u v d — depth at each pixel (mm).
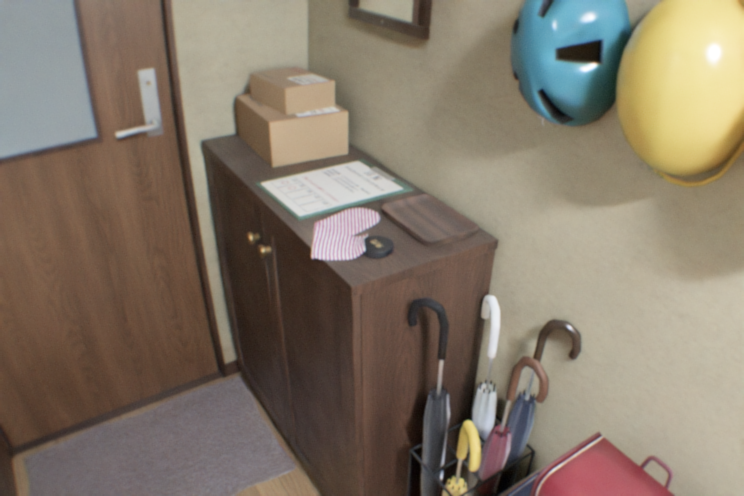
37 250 1463
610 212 977
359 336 1112
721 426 922
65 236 1500
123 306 1729
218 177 1536
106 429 1793
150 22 1364
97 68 1337
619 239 980
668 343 963
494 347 1254
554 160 1041
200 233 1740
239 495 1684
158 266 1744
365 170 1449
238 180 1377
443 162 1307
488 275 1271
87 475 1647
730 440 915
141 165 1550
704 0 655
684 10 657
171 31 1377
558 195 1061
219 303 1925
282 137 1400
